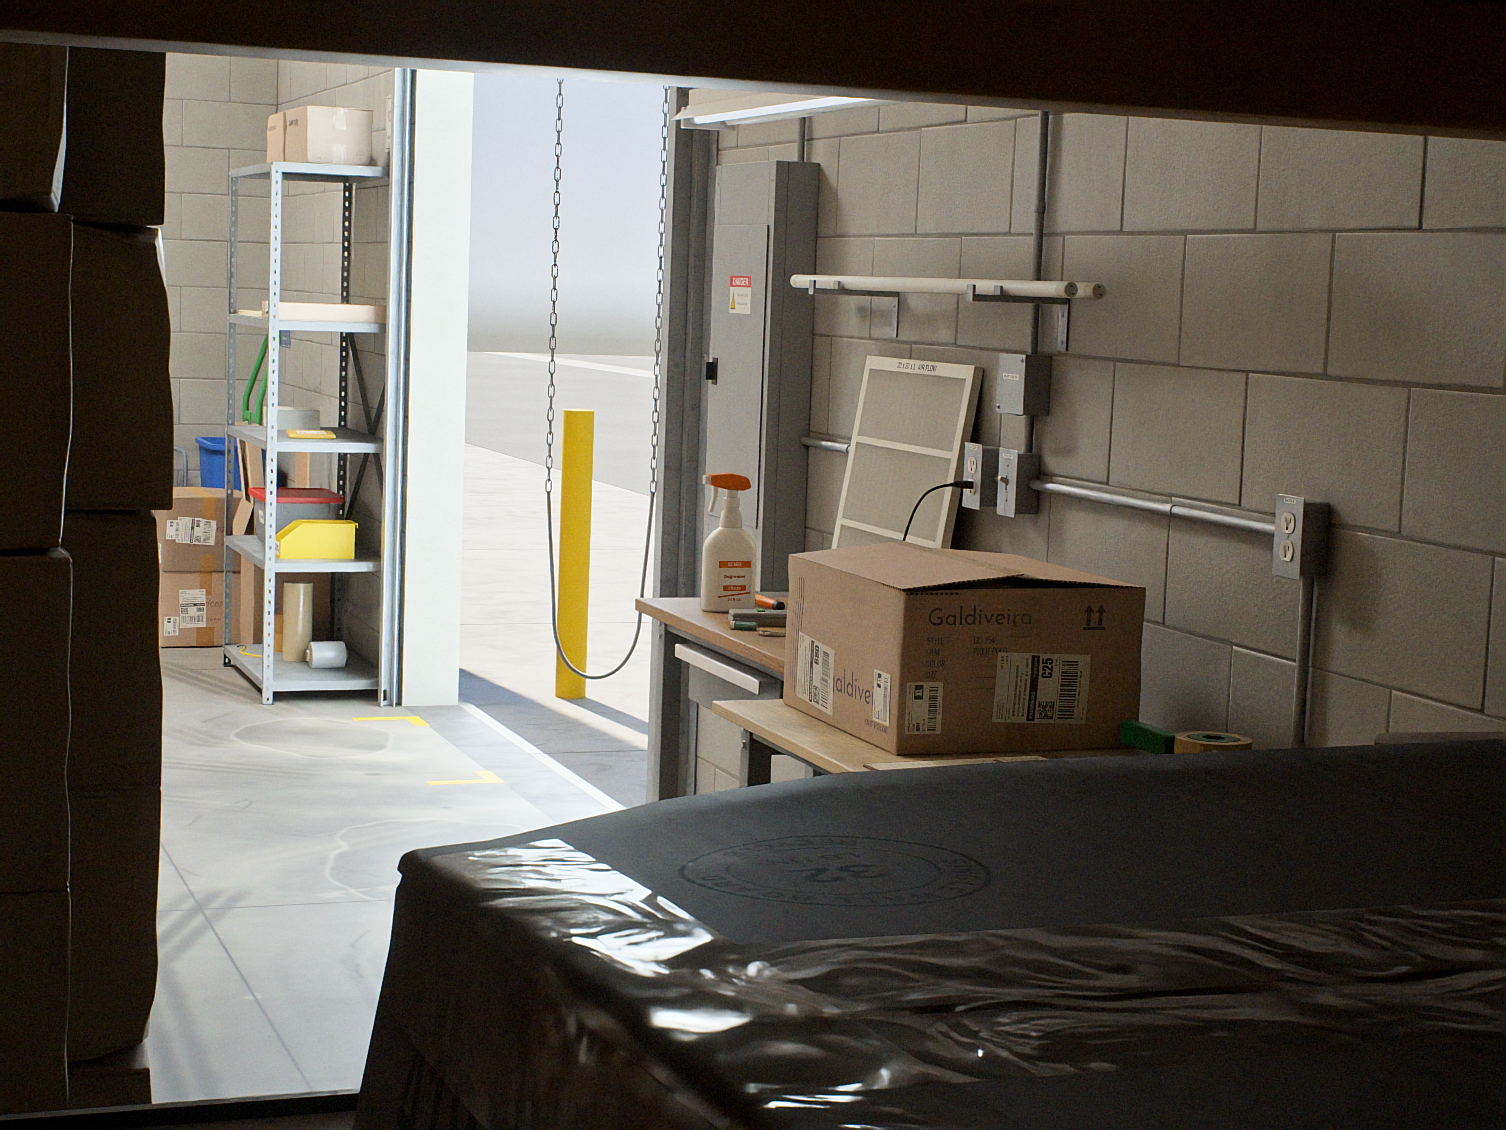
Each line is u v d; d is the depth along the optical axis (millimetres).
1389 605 3421
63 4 998
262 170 8923
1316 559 3551
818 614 3922
